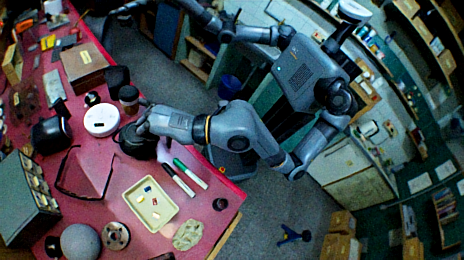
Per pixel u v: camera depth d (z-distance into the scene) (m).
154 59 1.849
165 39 1.791
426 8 0.432
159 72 1.753
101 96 0.420
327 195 1.830
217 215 0.394
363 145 1.249
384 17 0.844
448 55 0.442
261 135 0.360
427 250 0.438
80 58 0.369
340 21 1.043
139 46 1.872
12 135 0.174
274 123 0.920
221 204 0.418
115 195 0.303
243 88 2.308
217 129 0.261
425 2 0.392
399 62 0.969
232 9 1.670
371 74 1.061
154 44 2.004
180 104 1.621
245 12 1.617
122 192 0.316
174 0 0.432
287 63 0.582
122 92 0.359
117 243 0.226
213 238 0.352
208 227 0.364
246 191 1.382
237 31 0.604
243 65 2.085
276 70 0.642
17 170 0.120
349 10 0.314
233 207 0.427
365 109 1.132
